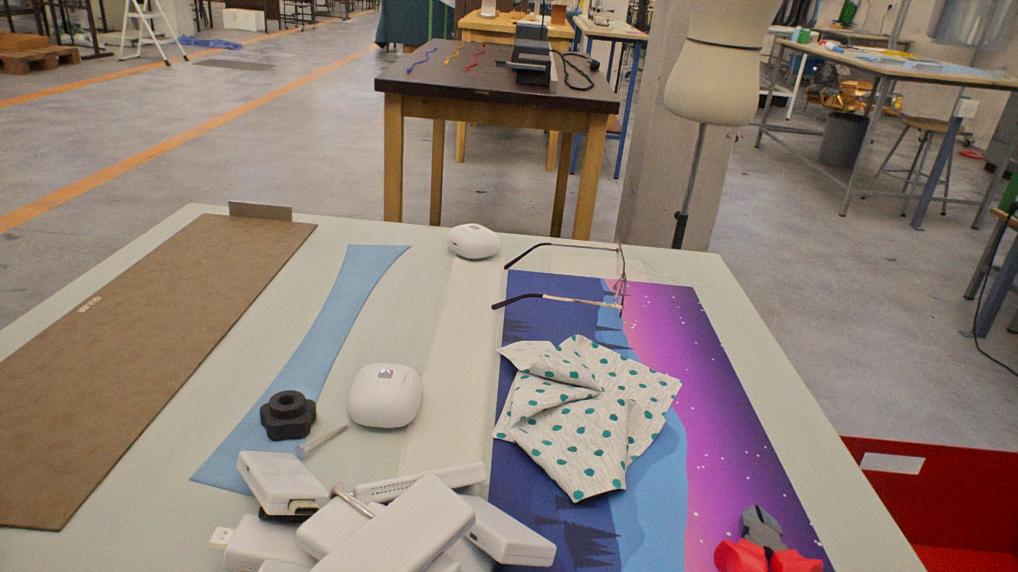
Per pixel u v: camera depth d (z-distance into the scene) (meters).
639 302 0.694
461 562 0.344
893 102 6.224
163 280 0.647
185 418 0.469
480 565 0.345
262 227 0.790
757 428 0.512
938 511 1.012
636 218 2.648
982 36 5.894
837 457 0.494
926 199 3.797
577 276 0.740
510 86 1.907
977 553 1.040
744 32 1.869
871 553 0.411
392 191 2.008
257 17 9.667
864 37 7.487
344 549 0.310
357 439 0.465
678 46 2.350
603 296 0.700
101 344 0.538
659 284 0.740
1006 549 1.042
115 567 0.355
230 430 0.462
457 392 0.526
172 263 0.683
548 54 2.155
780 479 0.461
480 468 0.403
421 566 0.308
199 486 0.412
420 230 0.834
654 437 0.482
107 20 8.274
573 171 4.248
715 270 0.800
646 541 0.399
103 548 0.365
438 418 0.494
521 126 1.917
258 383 0.514
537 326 0.628
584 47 5.729
